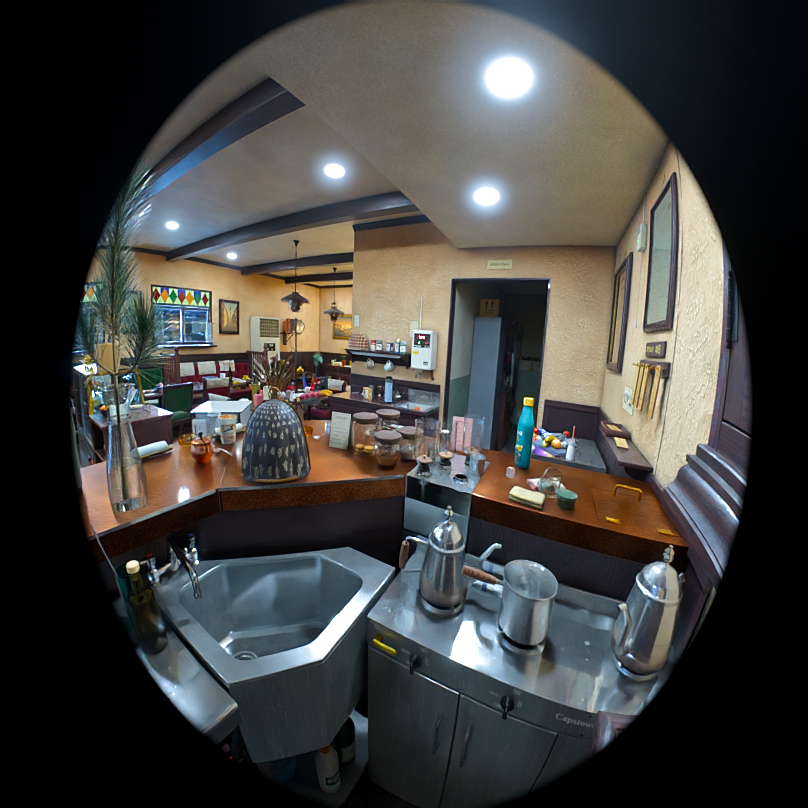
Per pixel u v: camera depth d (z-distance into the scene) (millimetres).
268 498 982
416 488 1235
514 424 6472
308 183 2608
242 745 586
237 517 968
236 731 573
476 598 916
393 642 798
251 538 995
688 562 738
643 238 1540
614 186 1565
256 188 2677
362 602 848
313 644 704
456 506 1339
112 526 649
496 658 722
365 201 2877
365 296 3722
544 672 681
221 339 5995
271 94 1358
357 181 2564
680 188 980
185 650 638
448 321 3284
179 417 4156
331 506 1072
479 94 1074
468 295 3855
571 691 628
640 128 1035
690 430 881
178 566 849
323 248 4716
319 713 692
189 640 649
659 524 860
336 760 856
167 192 2565
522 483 1125
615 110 989
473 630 803
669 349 1131
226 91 1401
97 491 778
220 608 923
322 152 2121
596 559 863
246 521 980
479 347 4256
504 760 686
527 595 848
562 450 2274
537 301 5977
